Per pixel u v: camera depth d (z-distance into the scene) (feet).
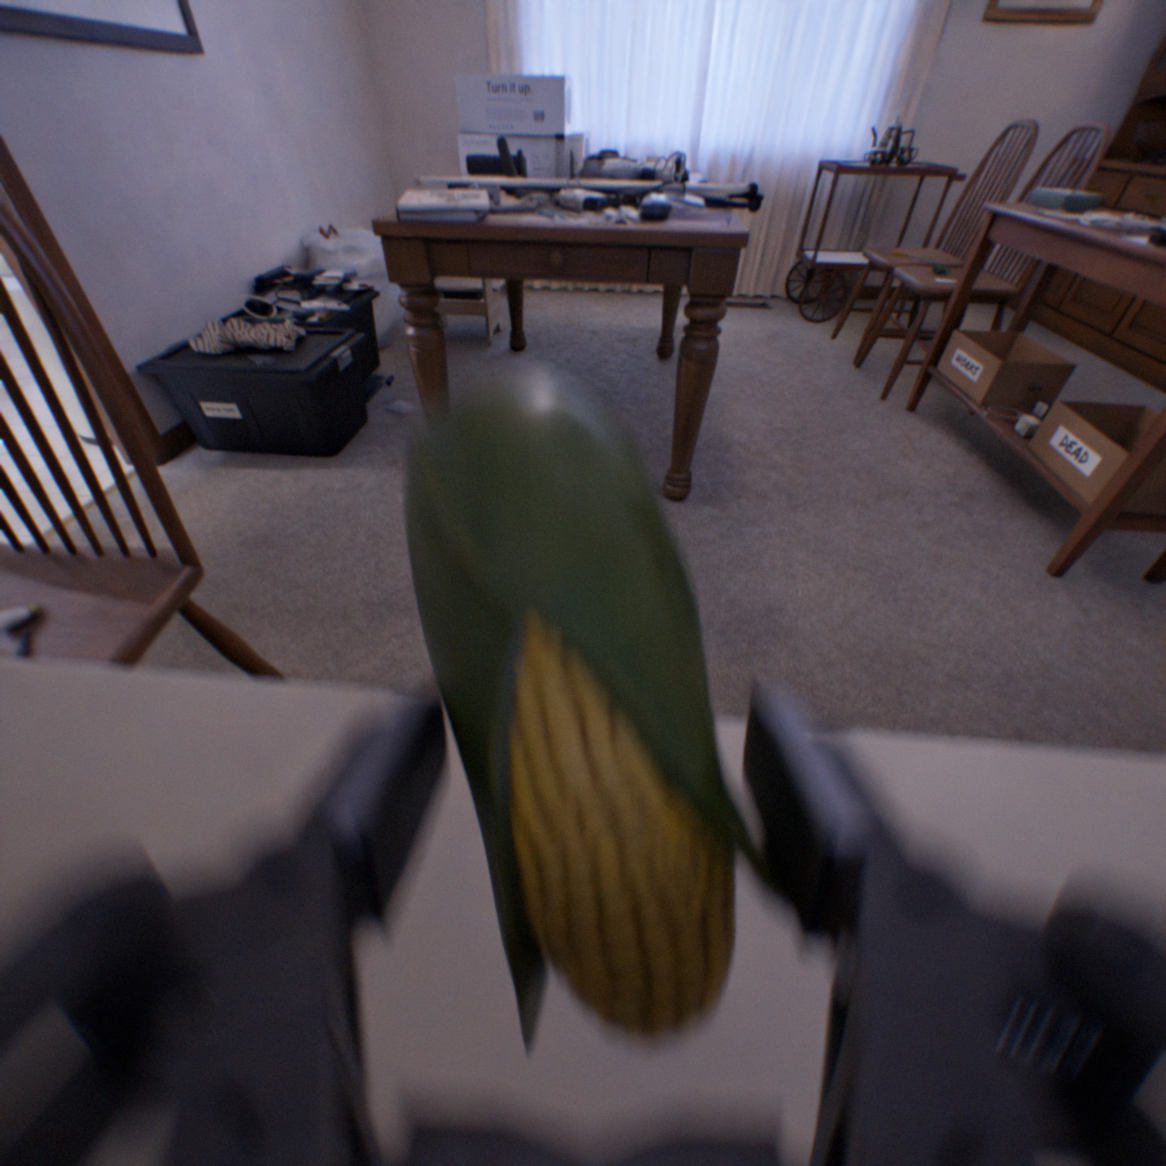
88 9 5.090
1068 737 3.738
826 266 10.337
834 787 0.260
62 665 0.979
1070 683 4.094
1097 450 4.711
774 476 6.347
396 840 0.278
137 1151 0.524
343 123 9.683
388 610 4.585
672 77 10.014
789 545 5.350
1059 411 5.181
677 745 0.295
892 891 0.204
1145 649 4.358
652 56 9.810
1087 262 4.904
